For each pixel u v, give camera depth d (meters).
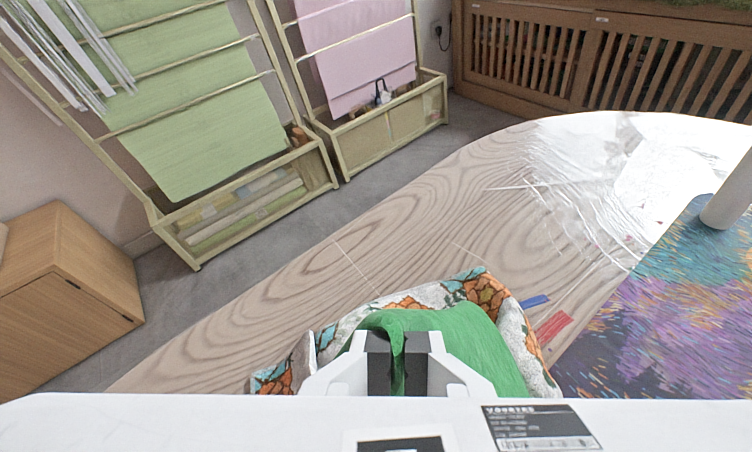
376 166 1.775
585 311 0.305
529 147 0.491
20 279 0.962
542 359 0.261
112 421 0.071
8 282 0.961
